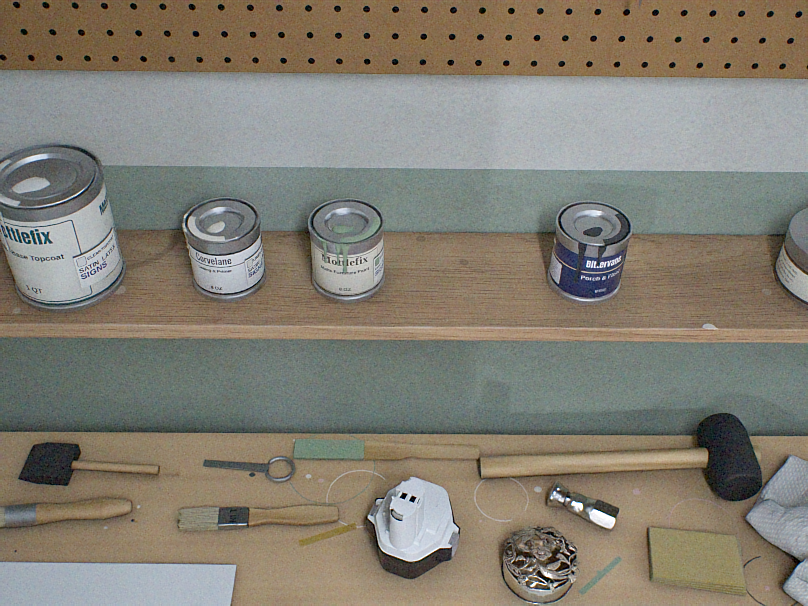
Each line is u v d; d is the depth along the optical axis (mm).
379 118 934
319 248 908
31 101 919
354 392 1205
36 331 918
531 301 946
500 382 1194
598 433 1263
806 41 855
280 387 1198
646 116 934
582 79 906
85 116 930
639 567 1068
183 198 998
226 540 1085
